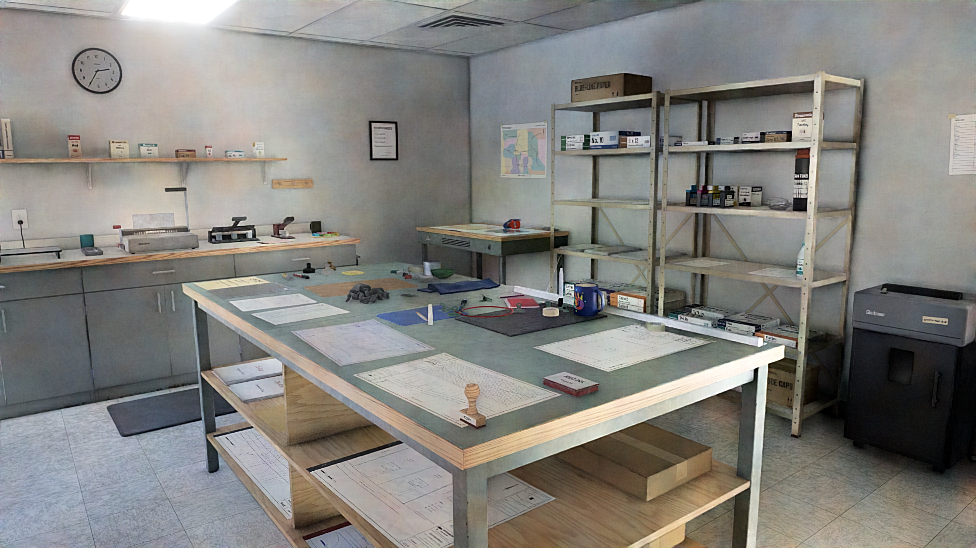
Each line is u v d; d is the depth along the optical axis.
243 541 2.435
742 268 3.688
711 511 2.620
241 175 4.898
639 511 1.686
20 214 4.079
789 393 3.408
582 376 1.543
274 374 2.843
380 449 2.080
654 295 4.191
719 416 3.631
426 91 5.779
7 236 4.056
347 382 1.520
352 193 5.466
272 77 4.950
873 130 3.299
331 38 5.095
